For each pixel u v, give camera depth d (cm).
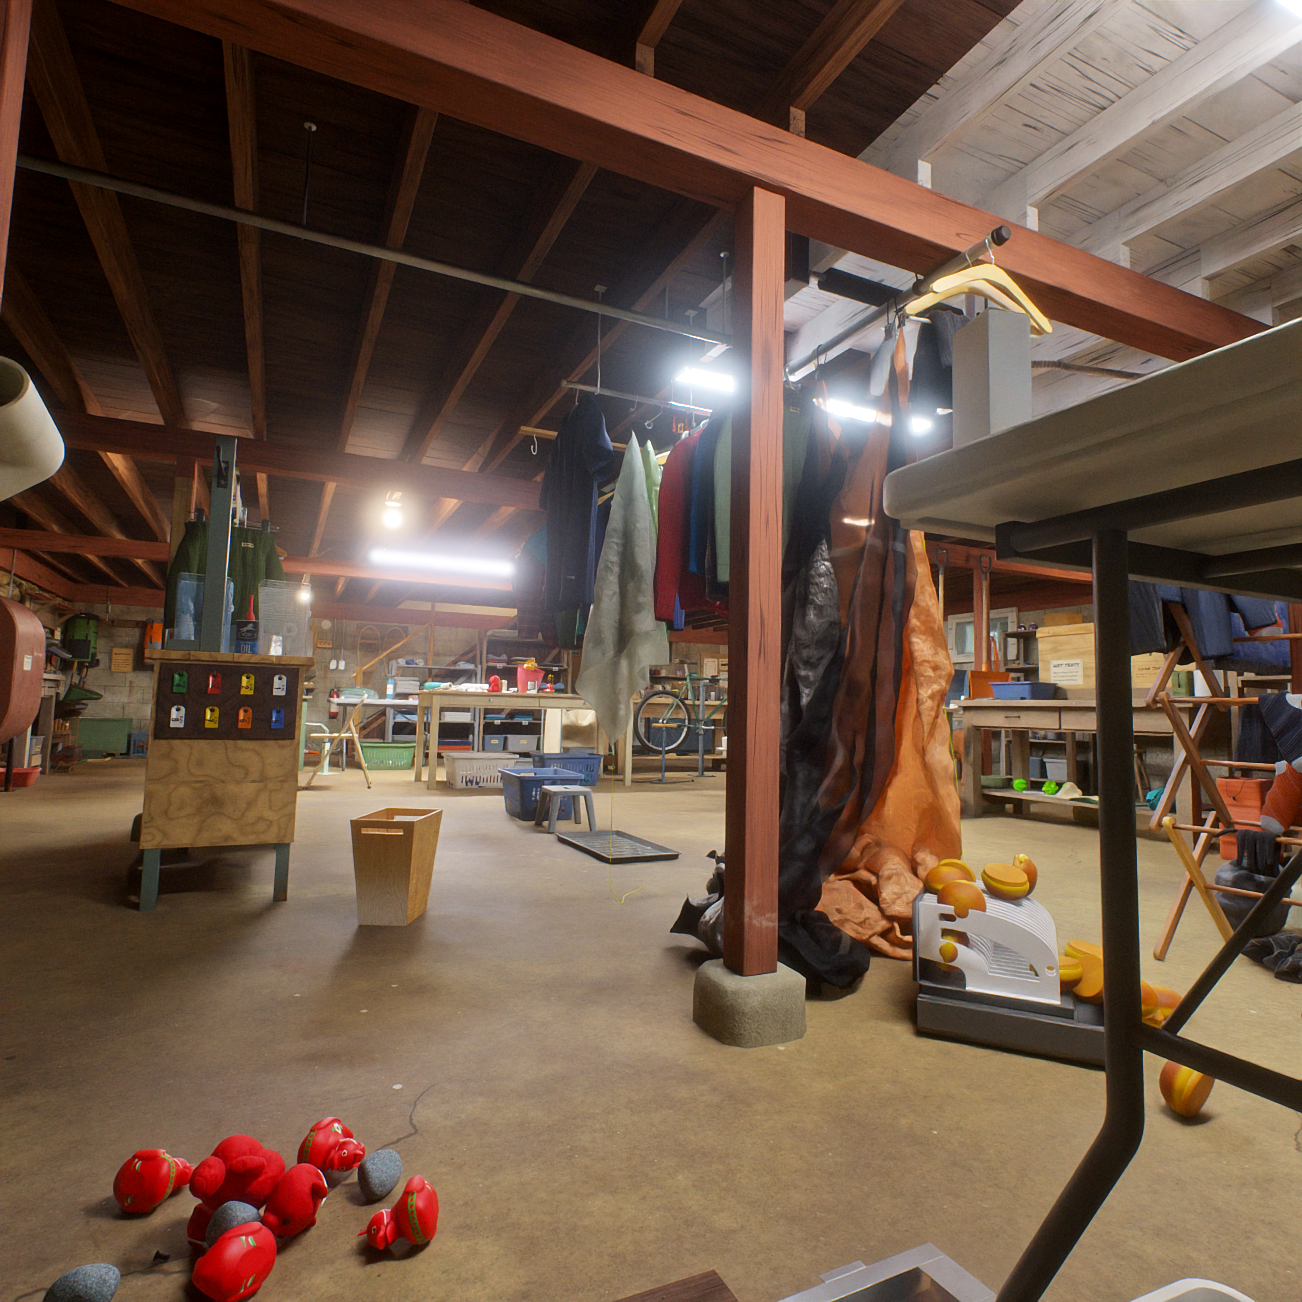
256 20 145.5
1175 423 49.3
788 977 171.6
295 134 220.9
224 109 212.2
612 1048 161.7
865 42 171.8
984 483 62.6
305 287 301.9
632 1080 147.9
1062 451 56.1
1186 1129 134.9
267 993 187.5
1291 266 271.9
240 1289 89.8
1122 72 192.8
